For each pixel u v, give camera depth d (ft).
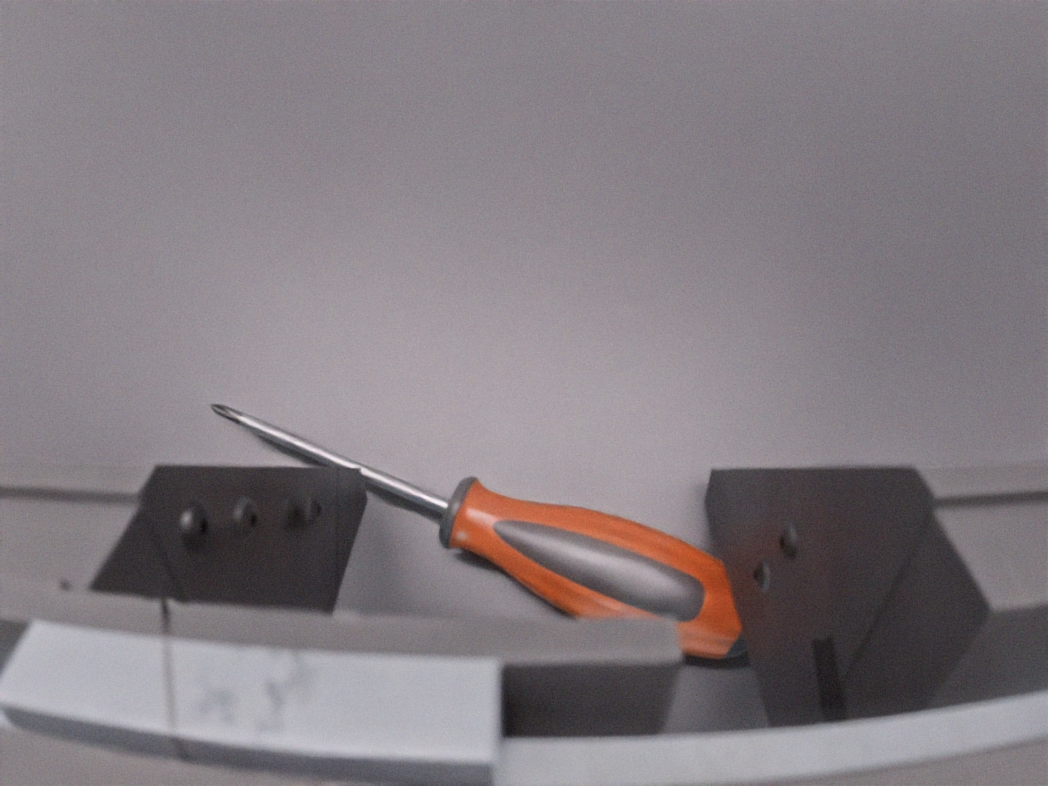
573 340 0.583
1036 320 0.552
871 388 0.550
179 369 0.608
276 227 0.640
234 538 0.289
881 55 0.644
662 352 0.574
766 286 0.582
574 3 0.688
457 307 0.600
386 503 0.559
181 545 0.241
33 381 0.621
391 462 0.568
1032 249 0.571
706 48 0.659
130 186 0.674
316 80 0.687
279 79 0.693
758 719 0.488
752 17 0.667
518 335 0.588
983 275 0.568
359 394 0.586
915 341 0.557
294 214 0.642
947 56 0.639
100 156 0.691
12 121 0.729
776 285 0.582
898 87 0.631
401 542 0.549
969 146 0.606
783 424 0.549
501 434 0.566
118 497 0.213
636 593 0.438
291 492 0.364
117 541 0.201
